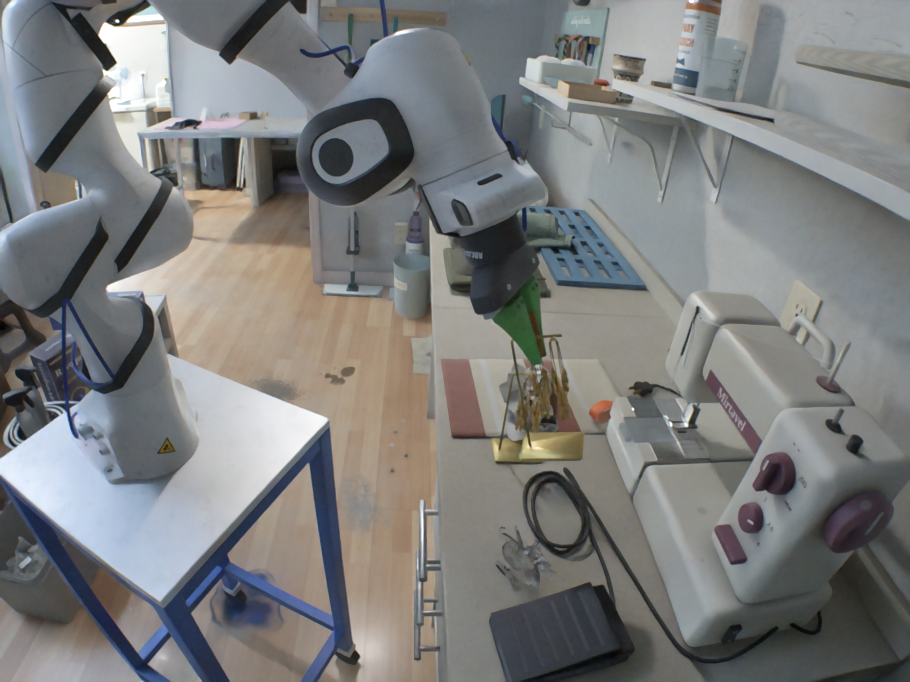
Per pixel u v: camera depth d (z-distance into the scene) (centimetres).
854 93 58.9
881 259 56.3
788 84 73.2
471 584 55.2
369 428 208.1
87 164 49.9
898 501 50.8
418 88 40.5
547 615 48.6
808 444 38.4
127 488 64.9
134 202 54.2
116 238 52.9
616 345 101.6
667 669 46.6
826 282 67.0
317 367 240.1
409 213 294.7
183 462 70.2
